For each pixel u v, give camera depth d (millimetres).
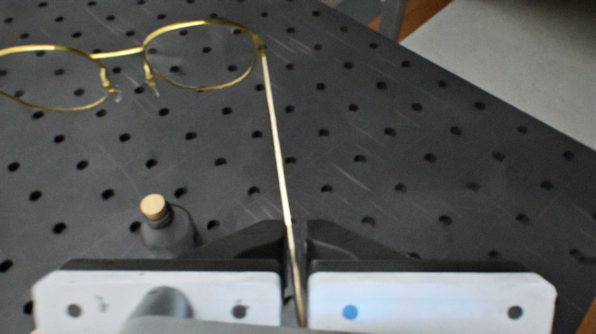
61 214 390
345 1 1862
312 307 71
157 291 69
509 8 1432
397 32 1272
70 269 75
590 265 353
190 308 71
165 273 74
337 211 388
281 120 455
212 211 389
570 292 340
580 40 1326
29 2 596
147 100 476
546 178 406
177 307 67
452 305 71
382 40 534
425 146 431
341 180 408
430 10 1824
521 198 393
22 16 577
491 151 426
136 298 71
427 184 404
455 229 375
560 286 343
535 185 401
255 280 71
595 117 1133
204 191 403
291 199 396
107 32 552
